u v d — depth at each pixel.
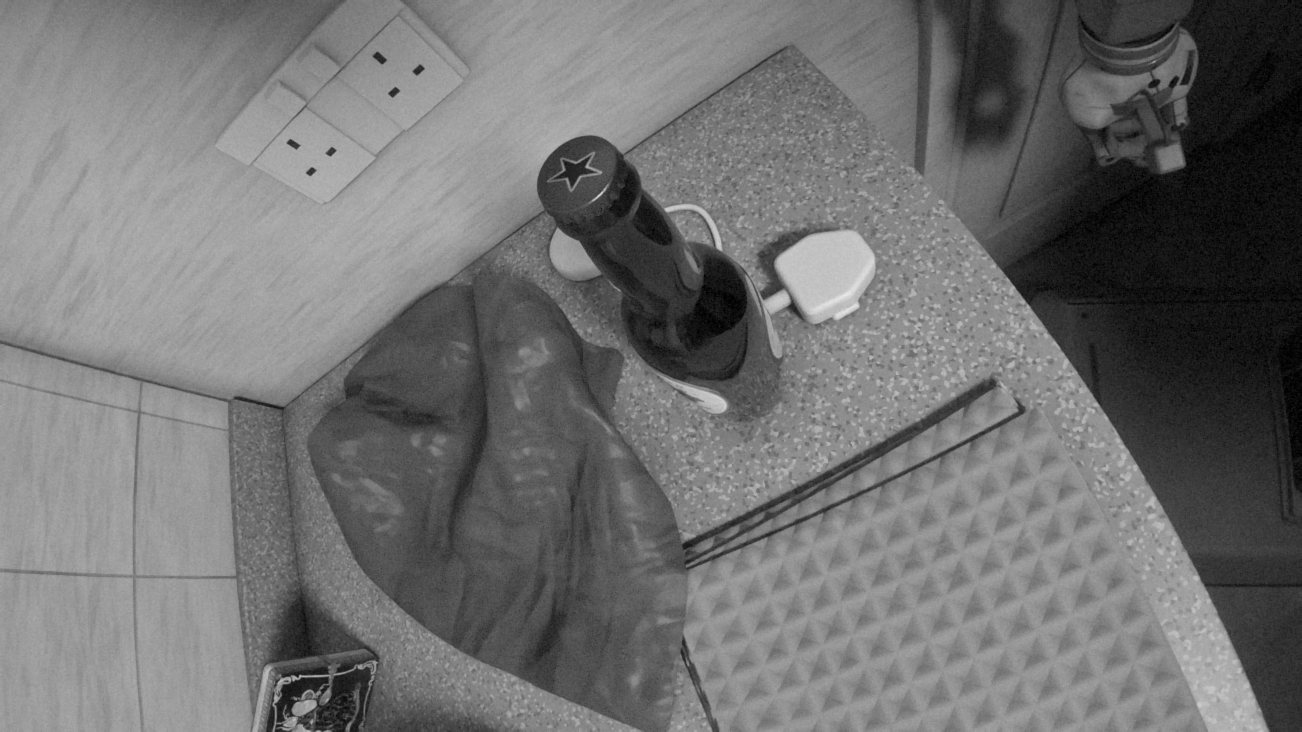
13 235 0.286
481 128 0.362
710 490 0.309
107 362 0.419
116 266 0.343
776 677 0.254
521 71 0.333
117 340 0.403
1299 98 0.672
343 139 0.322
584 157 0.129
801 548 0.266
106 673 0.304
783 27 0.358
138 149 0.281
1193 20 0.448
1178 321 0.607
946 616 0.223
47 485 0.331
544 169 0.134
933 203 0.284
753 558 0.276
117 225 0.317
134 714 0.305
